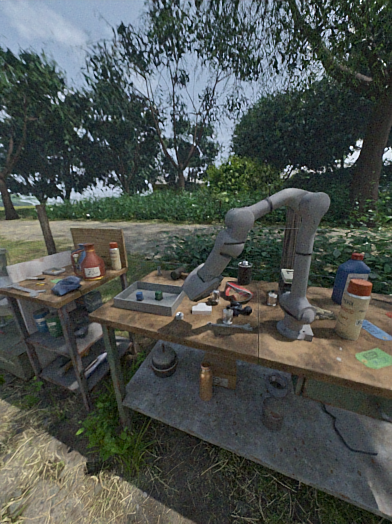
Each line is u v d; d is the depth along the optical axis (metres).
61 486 0.890
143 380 1.109
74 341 1.056
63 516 0.803
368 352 0.570
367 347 0.591
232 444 0.804
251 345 0.613
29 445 1.047
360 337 0.634
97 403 1.145
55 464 0.967
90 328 1.325
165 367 1.084
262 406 0.950
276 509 0.806
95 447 1.030
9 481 0.911
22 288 1.081
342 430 0.829
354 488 0.672
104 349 1.548
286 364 0.542
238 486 0.874
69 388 1.225
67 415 1.193
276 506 0.814
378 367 0.518
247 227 0.493
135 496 0.853
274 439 0.817
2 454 1.012
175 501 0.835
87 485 0.891
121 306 0.855
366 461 0.740
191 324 0.728
